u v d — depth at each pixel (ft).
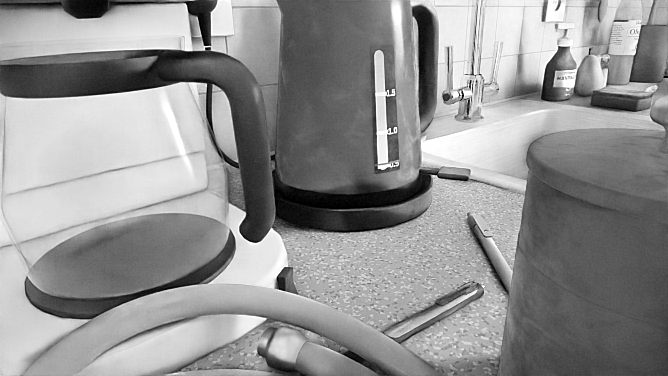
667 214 0.408
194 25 1.662
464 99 2.504
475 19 2.412
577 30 3.623
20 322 0.757
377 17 1.187
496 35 2.932
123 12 1.046
